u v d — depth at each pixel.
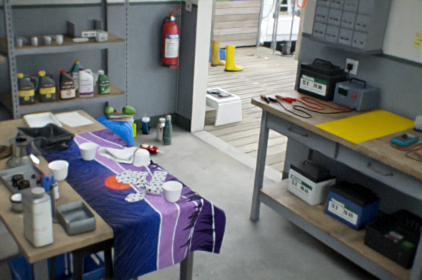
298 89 3.274
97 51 4.227
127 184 2.073
